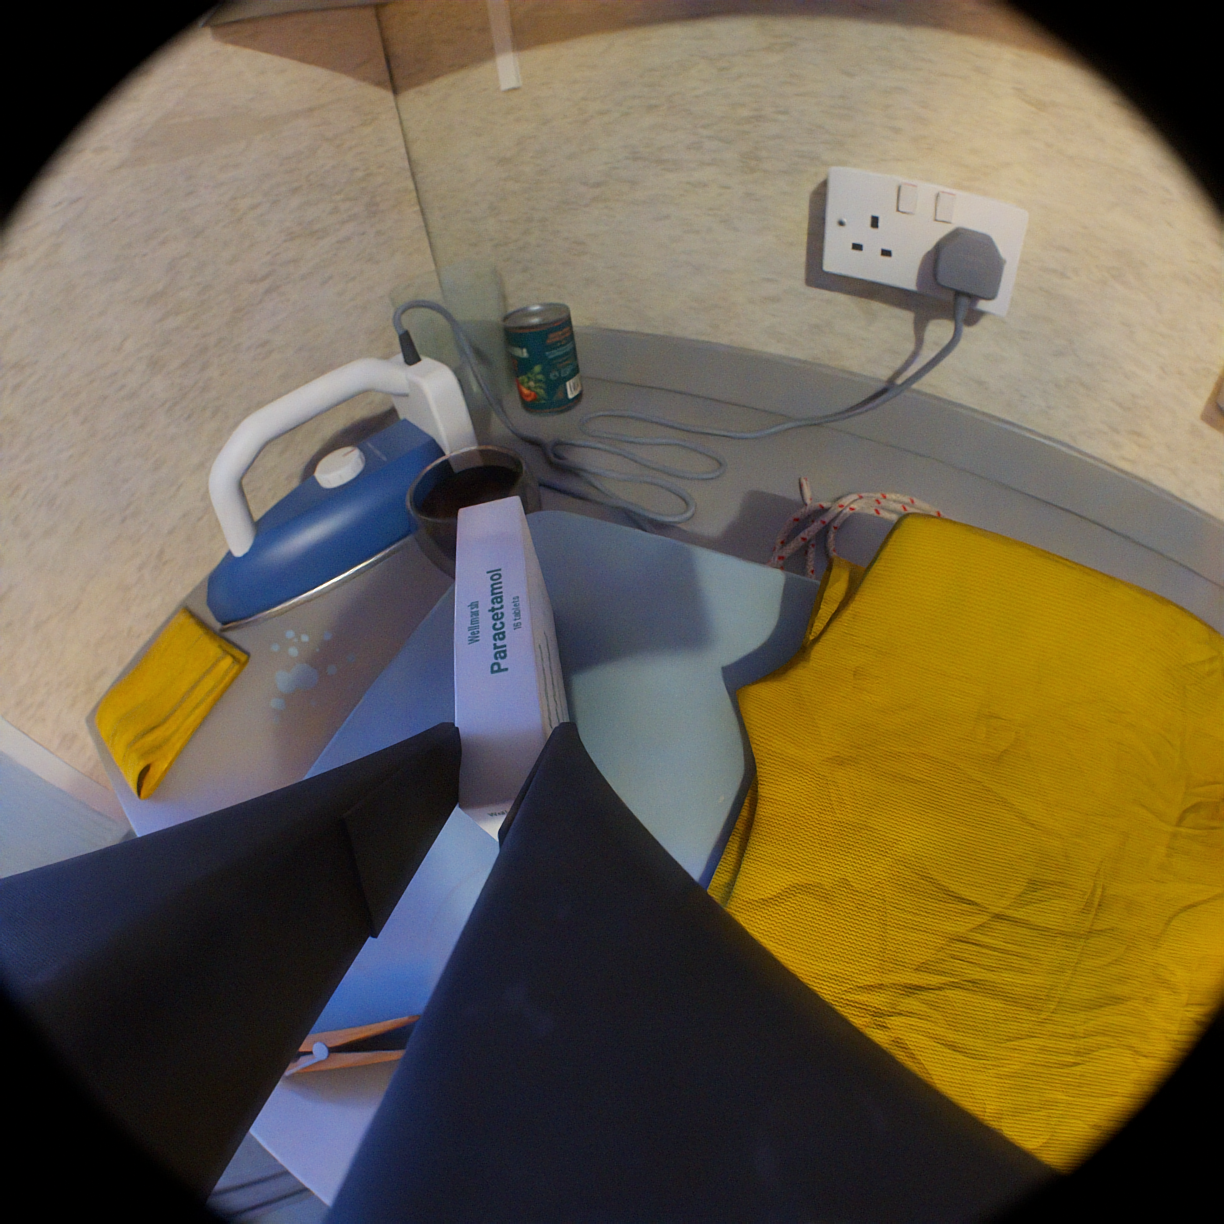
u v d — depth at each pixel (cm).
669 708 18.7
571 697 19.4
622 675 19.8
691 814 16.2
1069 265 23.6
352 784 7.3
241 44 19.6
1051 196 20.8
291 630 36.0
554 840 5.7
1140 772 11.7
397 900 7.4
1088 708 12.8
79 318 22.4
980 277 24.9
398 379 35.7
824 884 13.3
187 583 40.6
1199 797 10.0
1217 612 27.0
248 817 5.7
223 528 32.2
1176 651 11.7
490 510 17.0
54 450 24.7
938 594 15.2
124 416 29.6
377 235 44.2
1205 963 7.0
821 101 24.7
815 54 21.8
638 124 32.2
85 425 26.6
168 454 34.8
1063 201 20.5
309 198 35.3
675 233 39.4
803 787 15.0
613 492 40.9
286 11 19.3
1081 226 20.9
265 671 33.7
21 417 21.0
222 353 35.8
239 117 24.5
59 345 21.8
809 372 42.4
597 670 20.1
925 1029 9.8
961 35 15.4
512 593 14.5
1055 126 16.8
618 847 5.5
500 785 11.0
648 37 25.3
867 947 11.9
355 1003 12.6
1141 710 12.1
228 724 30.9
